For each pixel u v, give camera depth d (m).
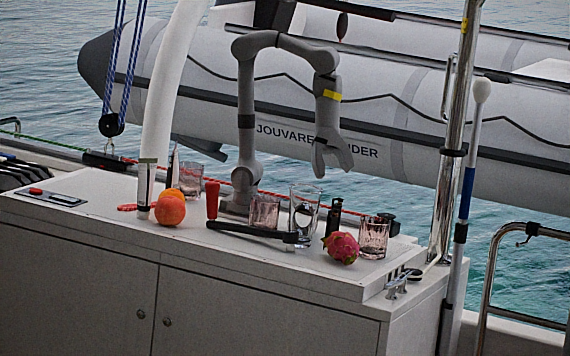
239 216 4.136
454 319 4.189
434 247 4.114
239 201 4.164
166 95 4.711
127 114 5.620
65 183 4.313
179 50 4.722
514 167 4.955
